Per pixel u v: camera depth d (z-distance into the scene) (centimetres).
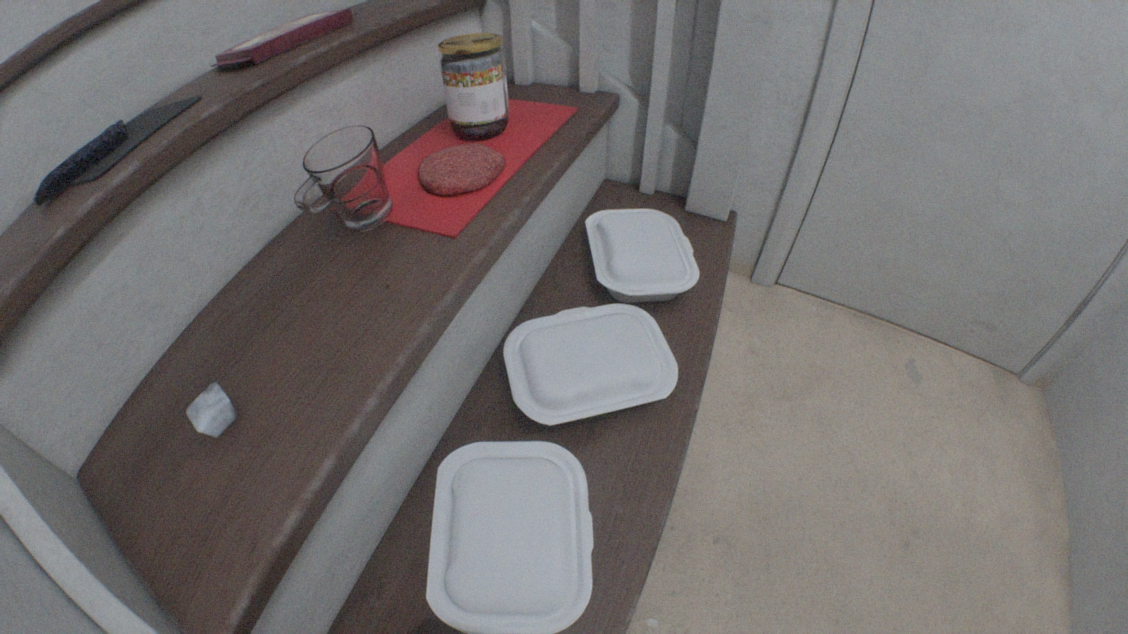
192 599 20.9
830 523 56.6
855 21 44.7
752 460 64.9
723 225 73.9
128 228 28.1
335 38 42.3
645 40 63.5
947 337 75.1
